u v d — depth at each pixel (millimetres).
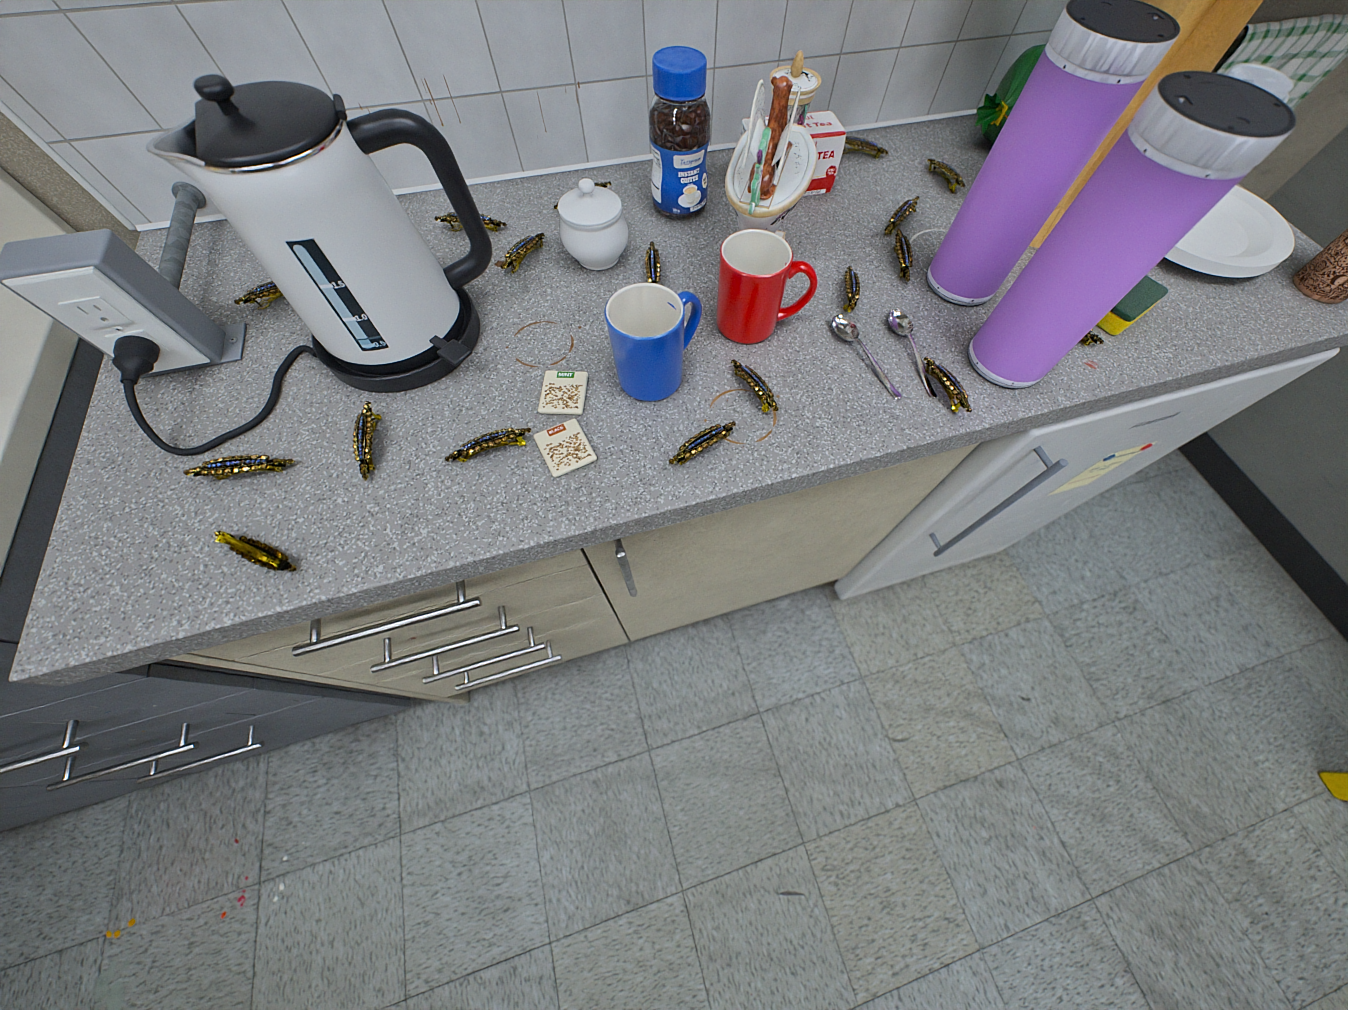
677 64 530
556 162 703
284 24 512
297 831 1090
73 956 985
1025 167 471
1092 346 589
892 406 538
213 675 646
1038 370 524
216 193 366
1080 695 1274
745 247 532
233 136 345
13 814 906
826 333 584
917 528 885
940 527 896
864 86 737
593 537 477
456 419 512
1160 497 1553
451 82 592
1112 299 441
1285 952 1049
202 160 343
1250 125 327
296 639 571
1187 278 651
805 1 626
